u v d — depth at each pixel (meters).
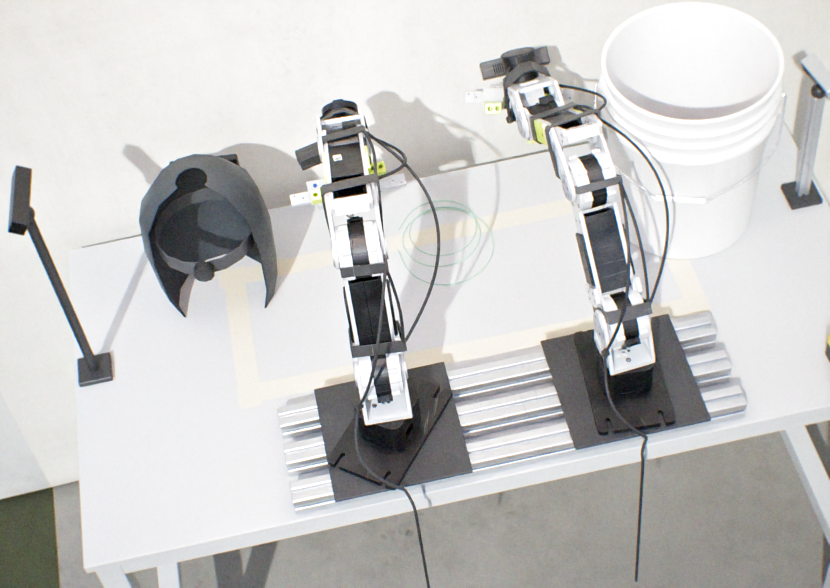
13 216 2.179
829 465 3.236
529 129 2.422
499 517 3.233
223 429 2.463
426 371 2.442
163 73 2.551
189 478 2.405
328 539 3.239
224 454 2.429
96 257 2.750
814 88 2.464
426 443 2.348
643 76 2.596
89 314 2.660
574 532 3.190
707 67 2.587
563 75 2.767
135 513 2.371
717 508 3.193
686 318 2.518
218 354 2.569
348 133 2.265
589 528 3.192
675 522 3.181
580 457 2.356
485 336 2.536
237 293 2.657
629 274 2.156
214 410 2.490
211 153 2.718
